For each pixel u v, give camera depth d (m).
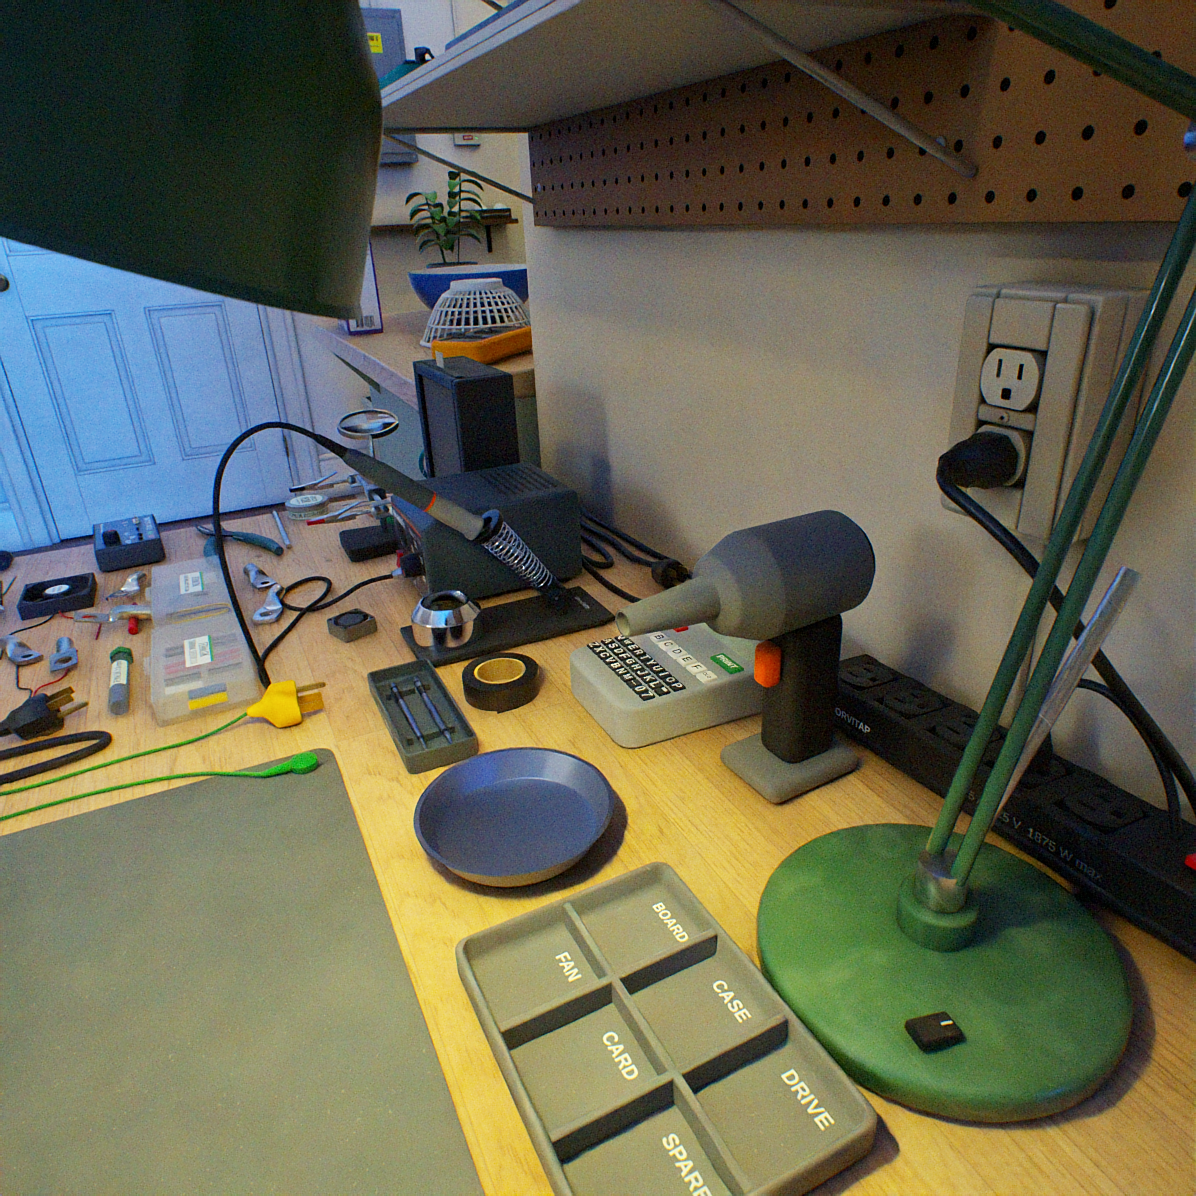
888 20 0.448
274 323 3.372
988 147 0.438
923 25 0.457
